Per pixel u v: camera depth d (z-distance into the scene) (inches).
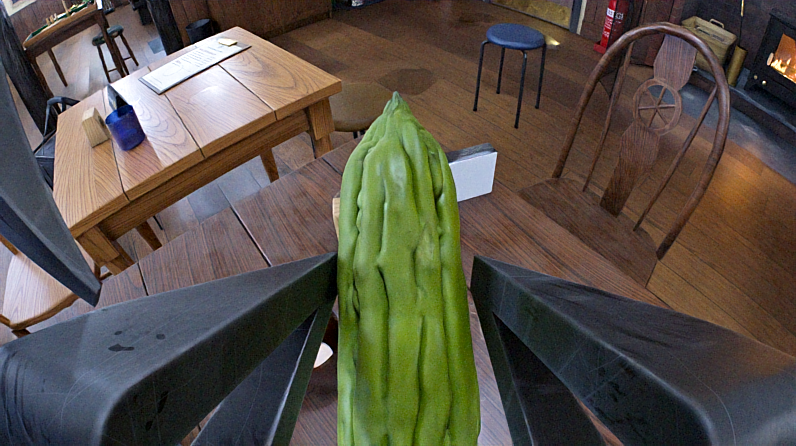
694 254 53.46
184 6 106.48
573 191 38.52
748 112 81.74
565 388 2.64
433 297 3.19
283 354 2.86
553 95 86.18
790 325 42.44
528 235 20.44
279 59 37.74
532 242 20.10
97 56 142.39
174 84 36.09
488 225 21.04
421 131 3.59
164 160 27.02
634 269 31.59
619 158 33.31
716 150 24.58
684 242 55.23
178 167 27.21
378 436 2.91
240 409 2.45
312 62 103.51
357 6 137.73
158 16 102.21
